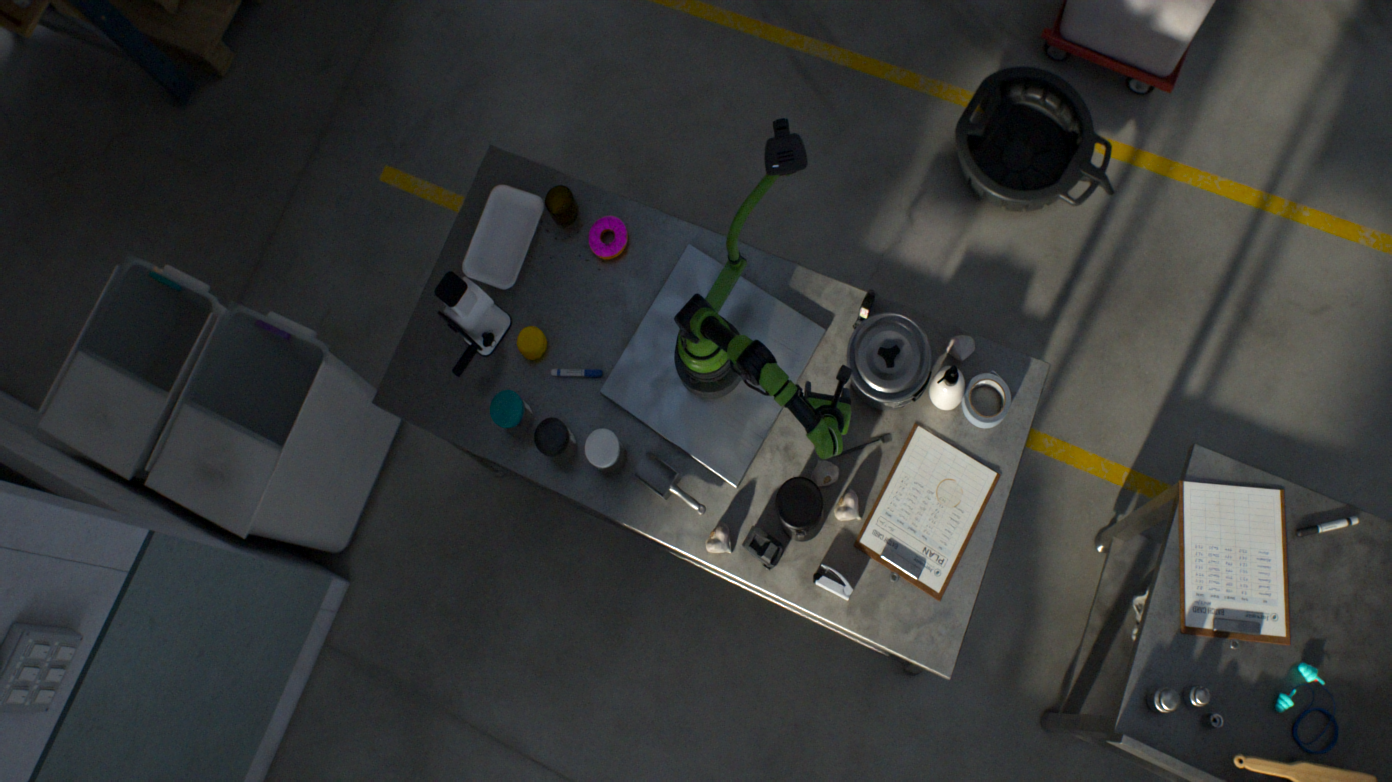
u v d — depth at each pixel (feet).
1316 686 6.720
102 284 12.401
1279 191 10.664
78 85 13.284
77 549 7.058
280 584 9.654
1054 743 9.561
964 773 9.602
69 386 9.690
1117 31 10.354
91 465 9.761
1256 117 10.914
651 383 8.007
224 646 9.098
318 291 11.944
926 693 9.840
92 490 8.252
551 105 12.169
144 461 9.414
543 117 12.140
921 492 7.539
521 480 10.292
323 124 12.561
